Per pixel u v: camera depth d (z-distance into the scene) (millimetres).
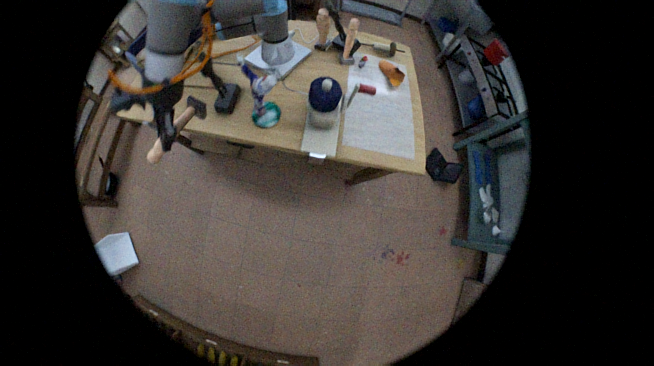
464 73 1282
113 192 1082
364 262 1064
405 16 1919
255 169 1244
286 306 959
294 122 502
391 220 1151
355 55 588
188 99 342
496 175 1051
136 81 560
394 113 520
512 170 916
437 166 1238
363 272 1041
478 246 785
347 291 999
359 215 1164
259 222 1139
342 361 788
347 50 514
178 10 132
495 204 973
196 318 870
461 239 1080
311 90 369
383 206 1182
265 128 496
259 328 889
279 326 902
